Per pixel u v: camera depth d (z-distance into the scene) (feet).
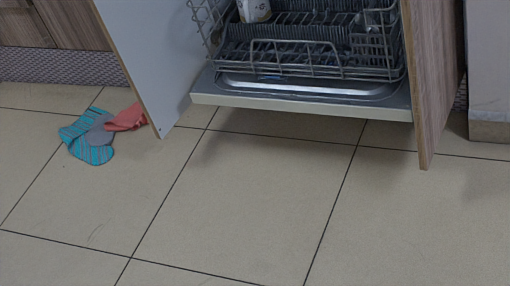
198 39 5.801
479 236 4.763
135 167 6.188
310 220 5.244
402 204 5.134
